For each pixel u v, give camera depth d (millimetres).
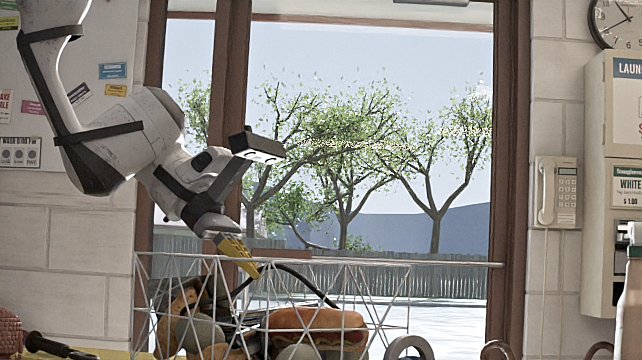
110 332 3038
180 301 1413
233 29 3249
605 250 2831
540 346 3005
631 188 2848
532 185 3099
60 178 3080
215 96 3157
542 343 3053
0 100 3086
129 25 3115
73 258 3058
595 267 2900
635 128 2865
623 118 2867
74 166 1315
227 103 3208
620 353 1584
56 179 3080
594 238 2930
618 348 1595
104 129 1318
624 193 2846
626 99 2873
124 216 3073
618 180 2850
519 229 3131
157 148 1357
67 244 3062
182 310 1367
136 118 1336
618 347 1595
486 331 3176
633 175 2852
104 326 3042
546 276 3073
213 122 3149
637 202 2845
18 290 3045
